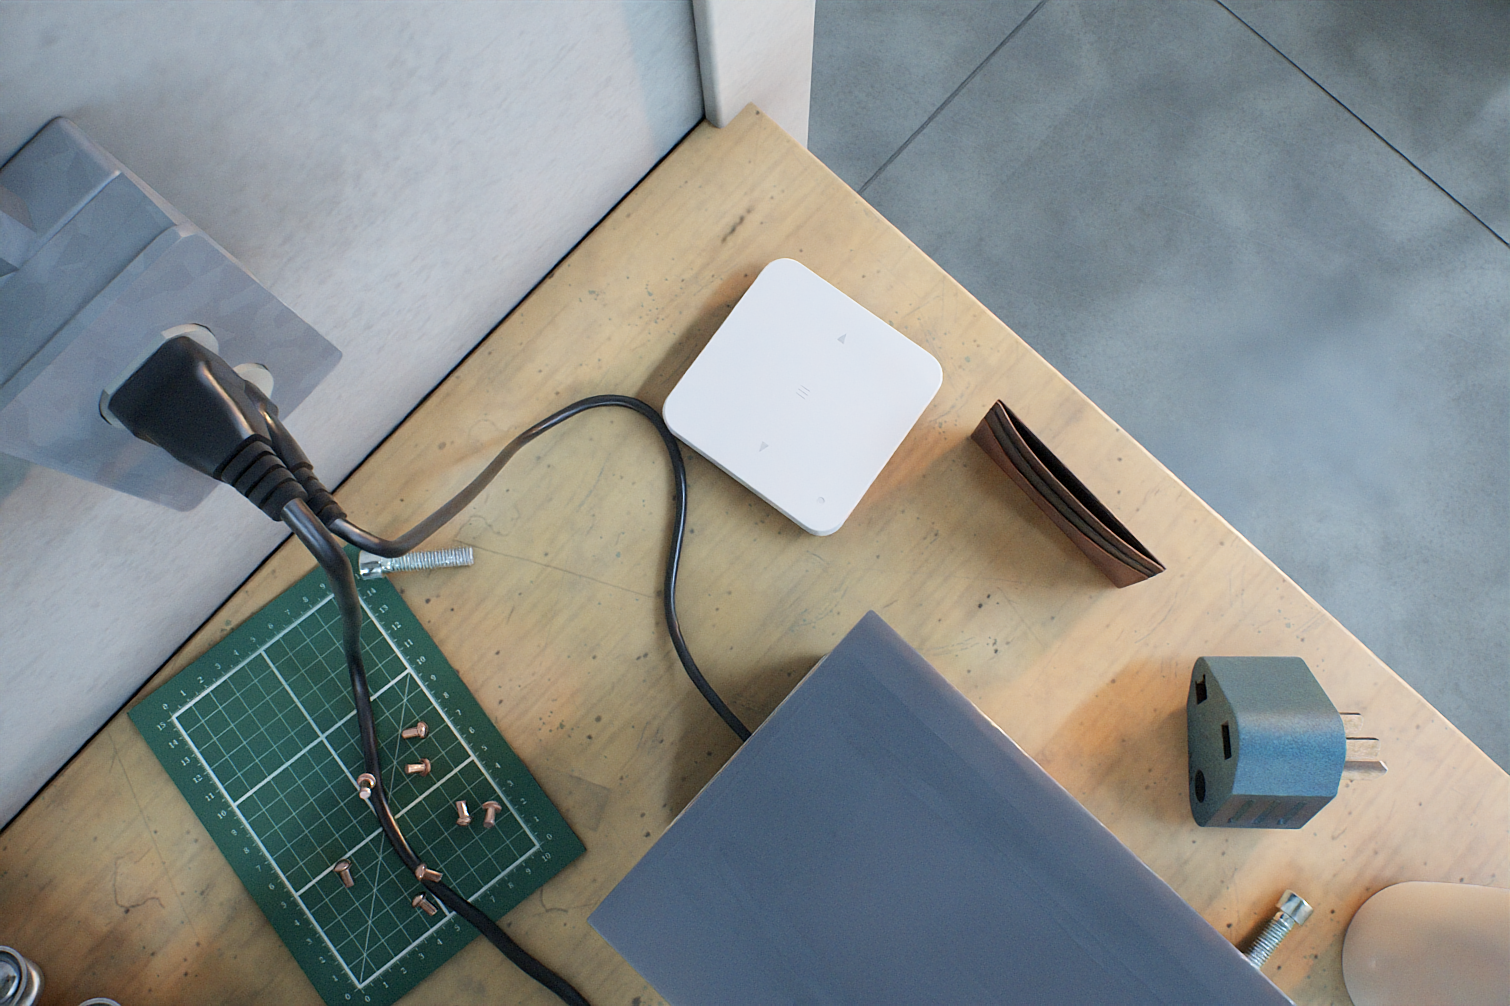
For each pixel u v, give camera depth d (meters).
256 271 0.431
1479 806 0.590
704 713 0.597
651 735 0.596
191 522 0.525
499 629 0.603
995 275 1.569
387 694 0.595
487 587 0.607
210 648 0.602
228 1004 0.576
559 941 0.581
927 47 1.618
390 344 0.554
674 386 0.622
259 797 0.588
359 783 0.580
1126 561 0.558
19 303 0.302
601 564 0.608
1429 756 0.594
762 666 0.601
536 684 0.599
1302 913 0.569
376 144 0.433
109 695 0.582
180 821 0.589
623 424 0.619
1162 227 1.579
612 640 0.603
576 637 0.603
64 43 0.297
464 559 0.599
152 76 0.328
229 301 0.338
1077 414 0.620
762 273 0.612
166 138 0.349
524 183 0.544
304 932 0.578
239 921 0.582
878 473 0.599
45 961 0.579
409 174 0.464
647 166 0.639
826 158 1.594
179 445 0.322
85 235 0.304
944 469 0.616
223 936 0.581
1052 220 1.581
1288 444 1.535
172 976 0.578
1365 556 1.513
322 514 0.361
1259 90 1.609
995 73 1.612
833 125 1.601
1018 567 0.608
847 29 1.622
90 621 0.516
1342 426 1.538
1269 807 0.553
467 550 0.600
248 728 0.593
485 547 0.610
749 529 0.611
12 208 0.297
